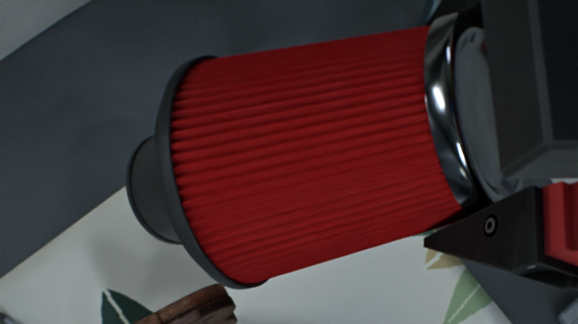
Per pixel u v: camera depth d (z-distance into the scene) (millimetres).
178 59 753
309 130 476
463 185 464
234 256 508
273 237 498
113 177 740
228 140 489
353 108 470
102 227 734
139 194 534
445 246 483
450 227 482
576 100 308
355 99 471
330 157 474
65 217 735
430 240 492
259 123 485
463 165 459
